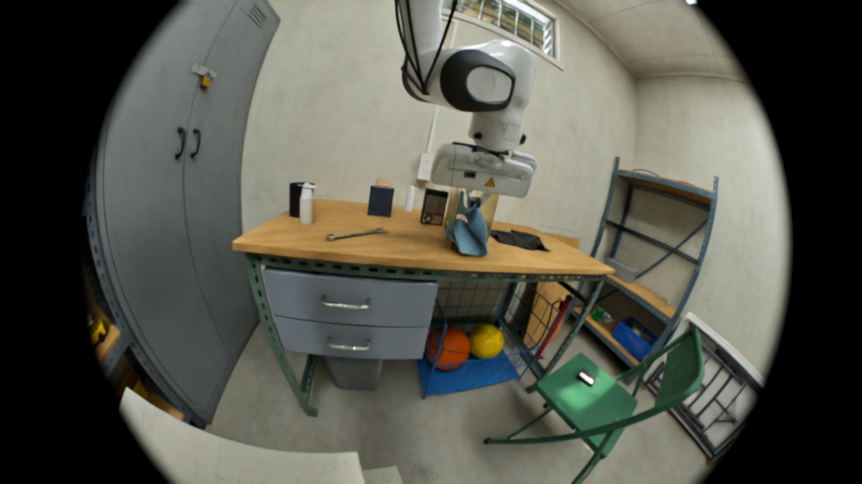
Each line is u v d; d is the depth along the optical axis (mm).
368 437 564
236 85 390
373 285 410
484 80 187
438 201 671
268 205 772
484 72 179
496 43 179
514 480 409
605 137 1061
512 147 300
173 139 193
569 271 524
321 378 773
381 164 853
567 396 450
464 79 181
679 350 261
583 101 924
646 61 589
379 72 683
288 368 447
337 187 840
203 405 259
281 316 387
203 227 454
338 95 682
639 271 1200
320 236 409
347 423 599
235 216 680
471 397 852
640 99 943
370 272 406
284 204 795
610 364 1045
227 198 595
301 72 579
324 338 430
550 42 762
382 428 622
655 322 952
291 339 410
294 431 466
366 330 448
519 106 246
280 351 420
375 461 467
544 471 424
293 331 404
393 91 736
